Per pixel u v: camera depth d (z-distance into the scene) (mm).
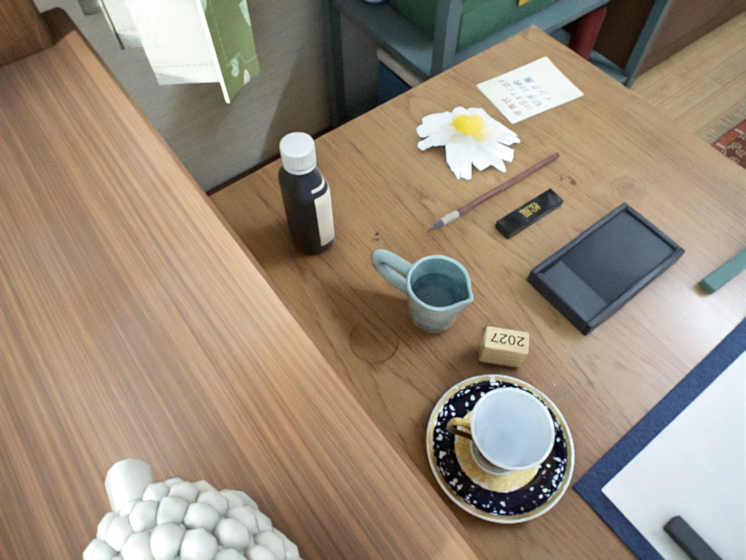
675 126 661
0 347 229
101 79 315
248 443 208
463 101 684
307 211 501
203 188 1484
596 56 1700
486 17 1113
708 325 524
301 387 220
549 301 534
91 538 191
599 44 1764
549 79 704
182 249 254
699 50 1912
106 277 246
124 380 221
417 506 196
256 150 1507
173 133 1297
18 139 291
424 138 652
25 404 216
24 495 199
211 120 1340
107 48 1060
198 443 208
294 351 228
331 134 656
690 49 1915
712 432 468
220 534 129
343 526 193
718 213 593
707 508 437
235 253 253
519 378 497
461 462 454
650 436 468
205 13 285
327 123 1609
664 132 656
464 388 478
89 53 328
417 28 1183
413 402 486
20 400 217
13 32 313
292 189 491
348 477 202
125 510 137
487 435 462
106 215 264
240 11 309
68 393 218
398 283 518
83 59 325
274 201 604
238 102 1352
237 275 247
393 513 195
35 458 205
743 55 1898
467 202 602
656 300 538
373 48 1509
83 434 210
